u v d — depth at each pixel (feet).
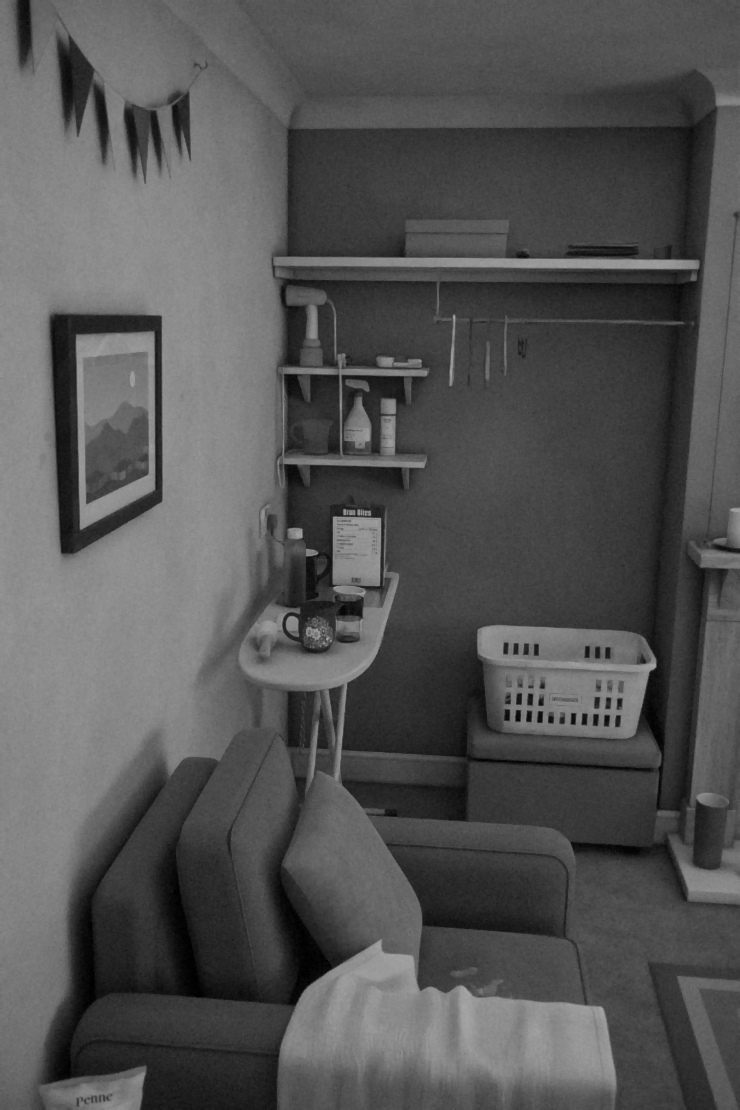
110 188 6.147
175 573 7.829
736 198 10.286
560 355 11.904
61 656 5.663
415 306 11.963
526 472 12.232
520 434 12.145
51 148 5.281
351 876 6.351
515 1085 5.250
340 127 11.626
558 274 11.652
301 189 11.824
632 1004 9.011
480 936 7.438
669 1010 8.898
